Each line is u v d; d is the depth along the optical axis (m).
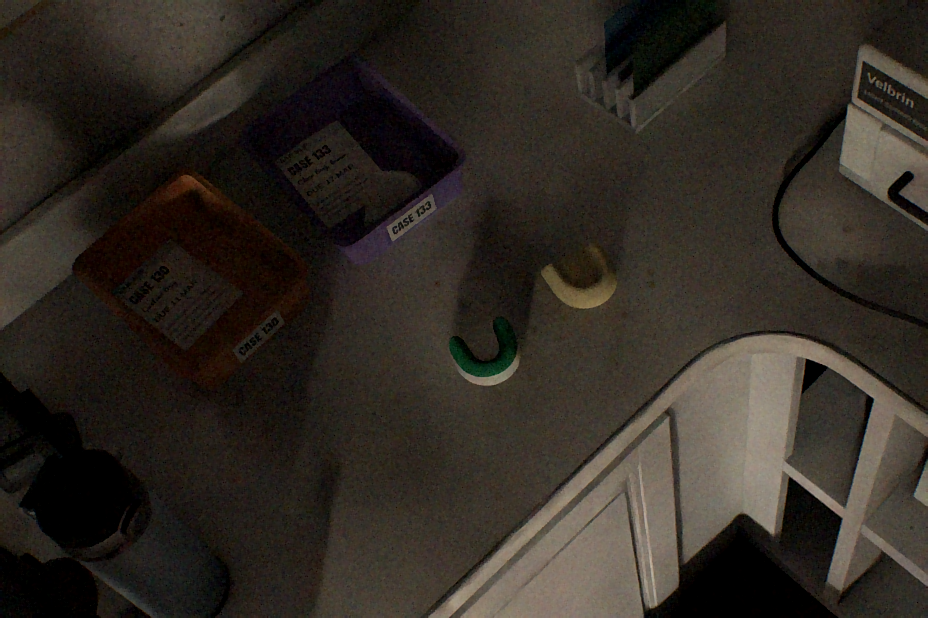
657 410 1.158
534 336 1.212
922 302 1.154
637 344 1.186
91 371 1.288
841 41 1.339
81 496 0.913
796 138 1.281
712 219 1.246
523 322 1.223
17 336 1.331
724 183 1.267
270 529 1.153
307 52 1.410
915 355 1.126
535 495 1.122
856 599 1.770
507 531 1.108
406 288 1.271
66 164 1.290
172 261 1.341
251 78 1.373
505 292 1.245
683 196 1.268
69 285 1.356
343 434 1.192
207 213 1.367
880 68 1.076
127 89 1.286
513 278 1.253
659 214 1.262
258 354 1.261
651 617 1.740
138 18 1.241
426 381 1.207
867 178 1.205
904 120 1.097
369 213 1.303
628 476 1.305
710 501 1.649
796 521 1.847
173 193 1.334
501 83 1.397
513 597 1.258
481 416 1.175
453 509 1.129
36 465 1.083
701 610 1.932
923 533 1.465
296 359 1.249
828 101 1.299
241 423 1.220
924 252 1.181
